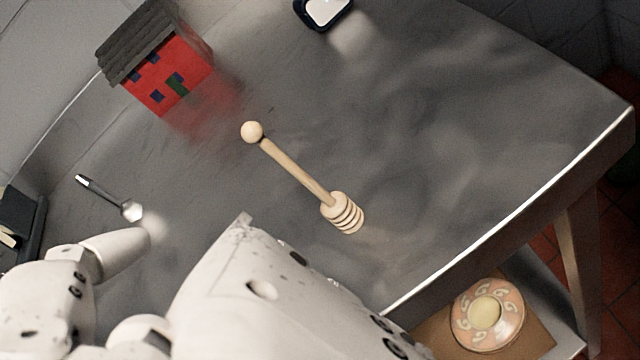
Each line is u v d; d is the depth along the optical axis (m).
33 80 0.670
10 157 0.732
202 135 0.501
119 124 0.728
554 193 0.232
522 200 0.233
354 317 0.099
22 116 0.698
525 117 0.262
